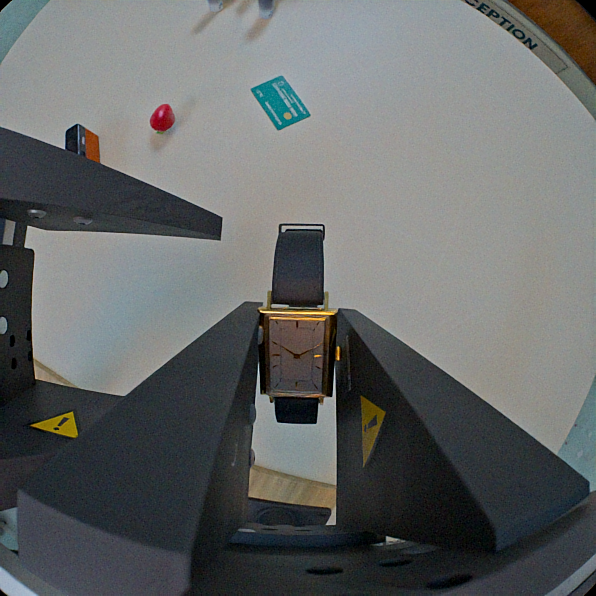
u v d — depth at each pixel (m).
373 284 0.421
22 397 0.071
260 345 0.096
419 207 0.409
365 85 0.378
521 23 0.386
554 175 0.412
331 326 0.092
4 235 0.069
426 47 0.367
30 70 0.311
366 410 0.064
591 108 0.485
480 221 0.417
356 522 0.058
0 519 1.398
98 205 0.060
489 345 0.448
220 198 0.393
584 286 0.451
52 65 0.320
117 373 0.418
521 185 0.412
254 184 0.393
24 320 0.079
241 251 0.405
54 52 0.312
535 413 0.483
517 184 0.412
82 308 0.400
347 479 0.072
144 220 0.072
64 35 0.305
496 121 0.393
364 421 0.065
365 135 0.390
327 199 0.401
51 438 0.057
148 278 0.402
